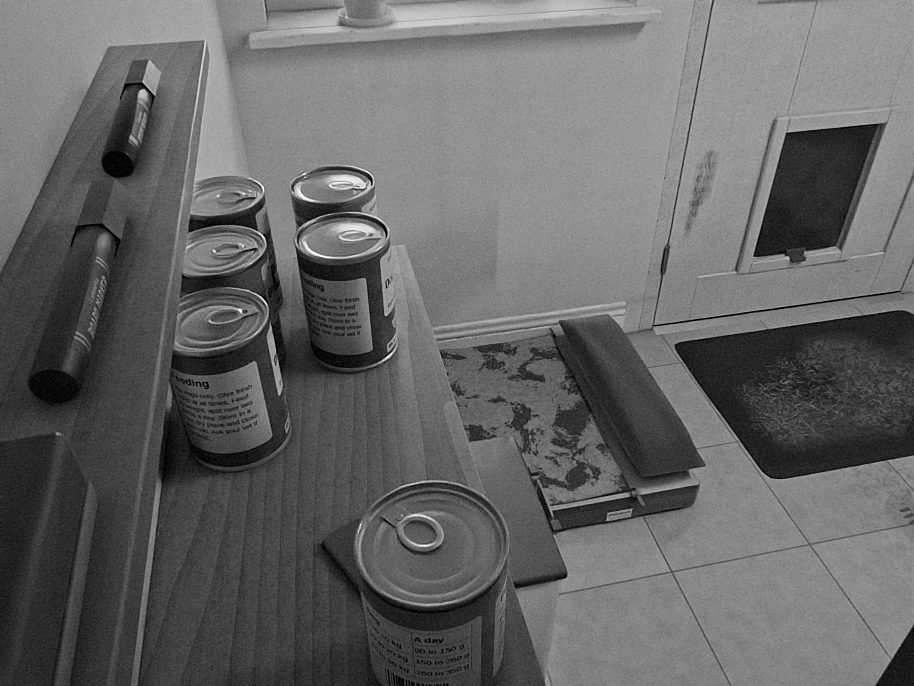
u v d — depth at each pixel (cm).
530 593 113.4
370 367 63.4
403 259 77.3
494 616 36.7
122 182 38.3
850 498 180.7
